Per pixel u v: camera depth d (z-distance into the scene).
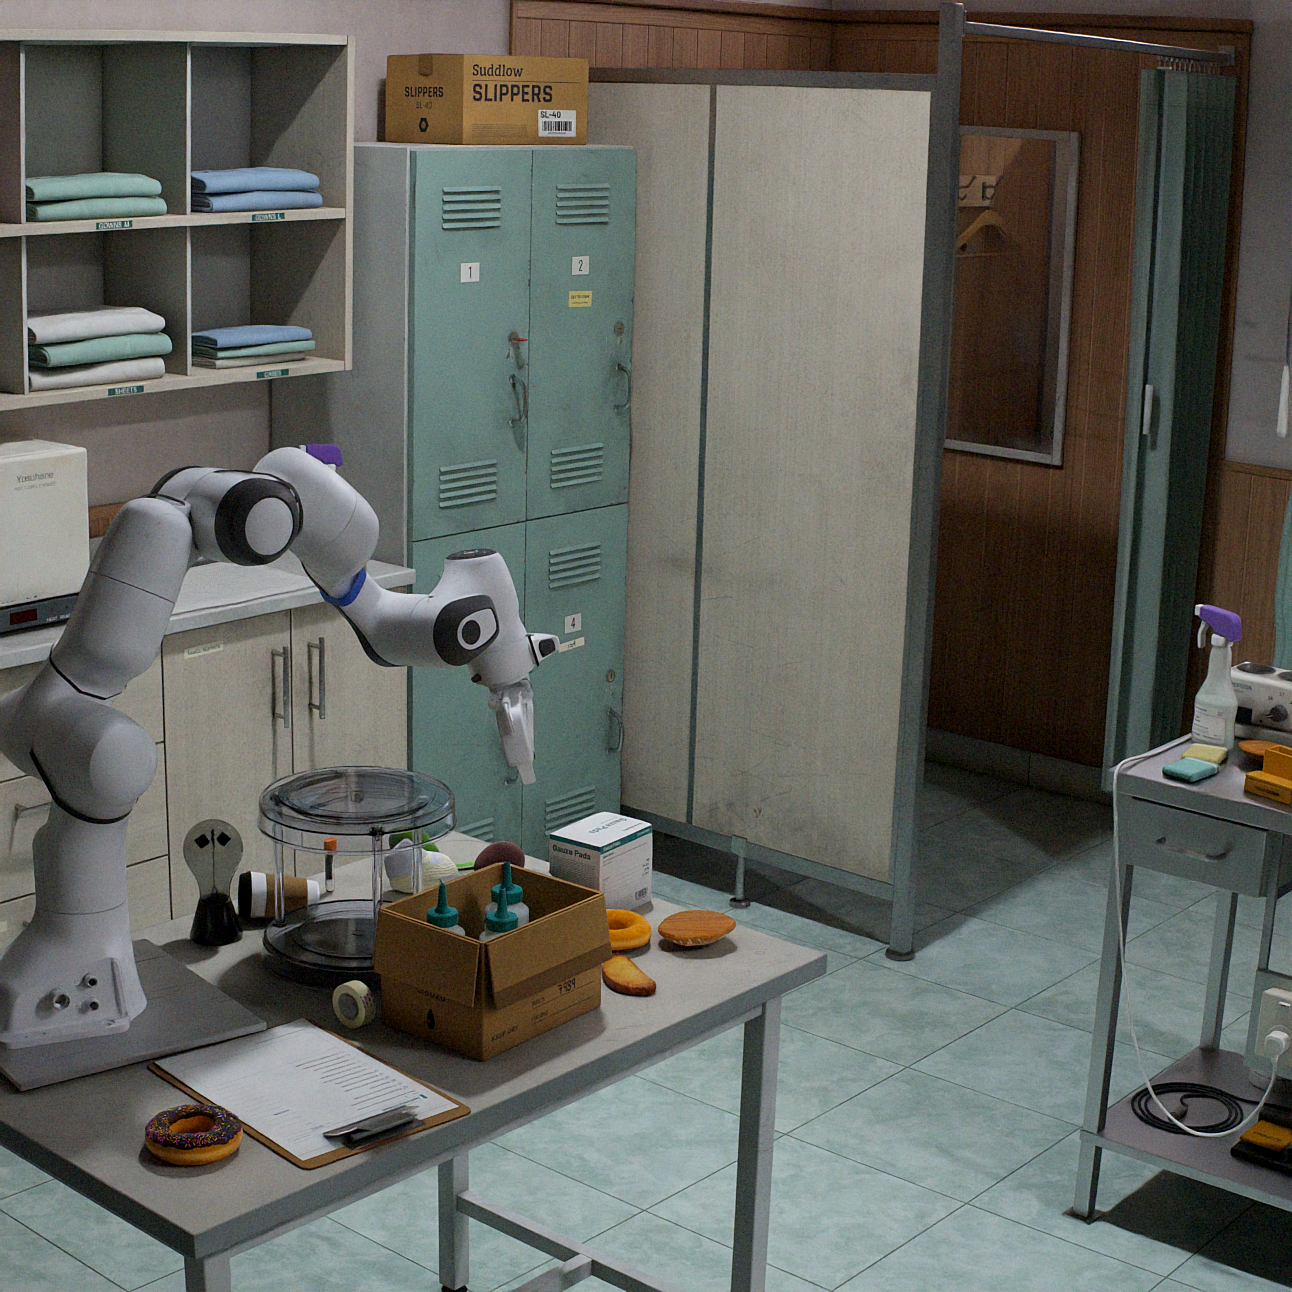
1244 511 5.491
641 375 5.032
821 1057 4.321
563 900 2.678
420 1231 3.605
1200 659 5.654
